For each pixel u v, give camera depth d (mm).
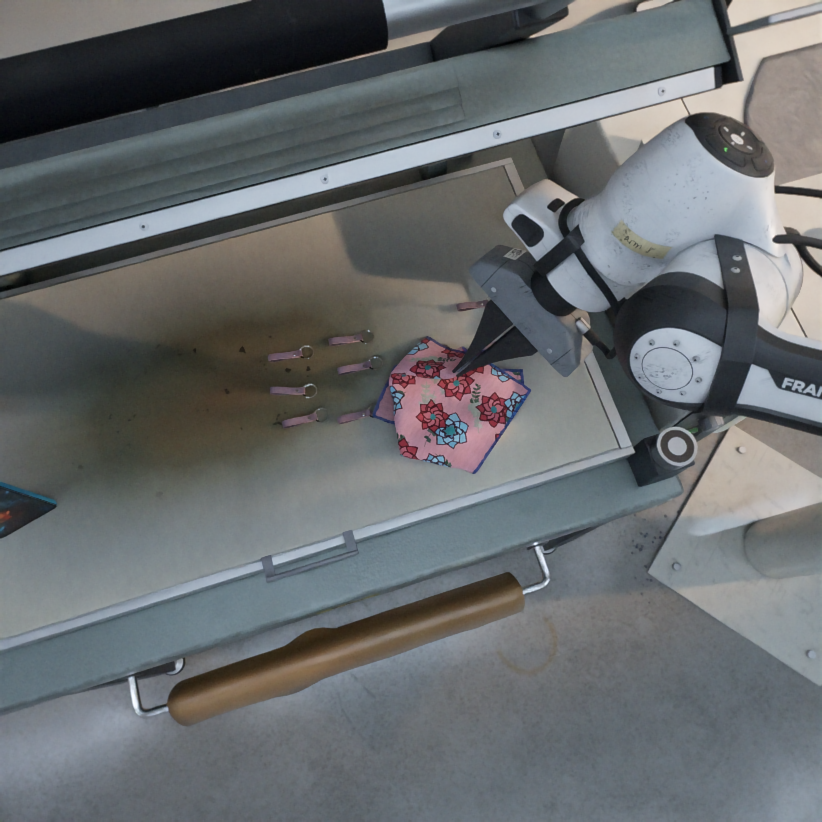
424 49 595
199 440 843
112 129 571
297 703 1548
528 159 1052
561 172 1022
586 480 902
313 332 886
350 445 841
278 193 443
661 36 466
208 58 306
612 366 950
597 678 1565
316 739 1526
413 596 1619
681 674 1568
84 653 836
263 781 1500
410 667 1572
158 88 309
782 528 1481
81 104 305
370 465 834
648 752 1520
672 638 1592
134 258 923
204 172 431
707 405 473
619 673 1569
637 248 534
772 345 440
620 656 1580
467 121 452
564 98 458
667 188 492
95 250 434
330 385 865
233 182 437
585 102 460
